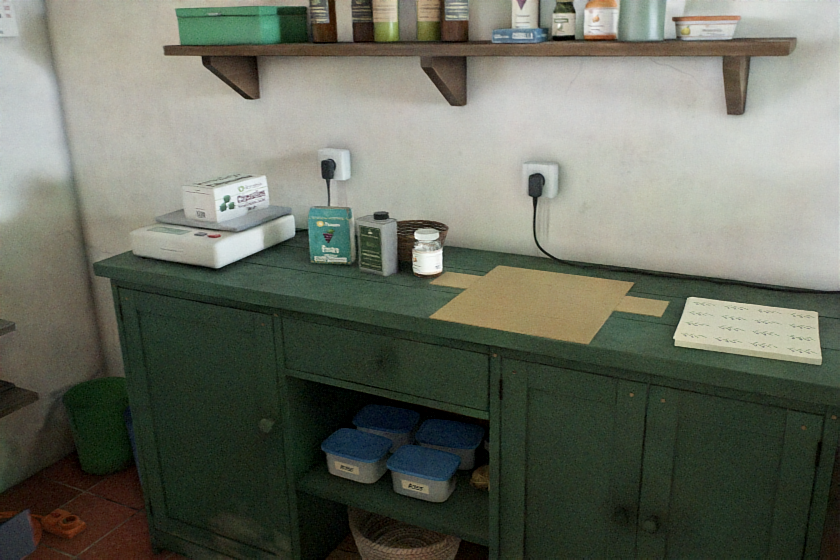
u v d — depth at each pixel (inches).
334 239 75.57
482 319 61.35
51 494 101.96
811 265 66.79
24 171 99.77
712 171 68.25
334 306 66.03
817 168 64.42
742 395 53.24
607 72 69.88
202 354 77.06
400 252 76.49
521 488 63.87
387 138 82.18
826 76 62.22
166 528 87.62
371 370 65.81
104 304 111.08
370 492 74.33
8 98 96.63
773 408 52.53
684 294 66.15
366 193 85.39
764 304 63.50
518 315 62.00
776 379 50.91
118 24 94.66
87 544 91.97
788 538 54.71
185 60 91.55
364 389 68.47
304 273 73.92
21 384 103.19
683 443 56.52
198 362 77.66
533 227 74.62
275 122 88.19
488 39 74.01
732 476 55.55
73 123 103.17
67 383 109.71
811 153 64.30
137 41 94.08
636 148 70.67
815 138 63.85
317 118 85.46
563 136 73.45
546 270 73.19
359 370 68.10
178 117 94.63
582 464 60.89
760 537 55.93
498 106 75.52
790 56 62.97
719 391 53.89
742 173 67.18
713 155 67.83
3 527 37.01
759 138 65.77
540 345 58.11
